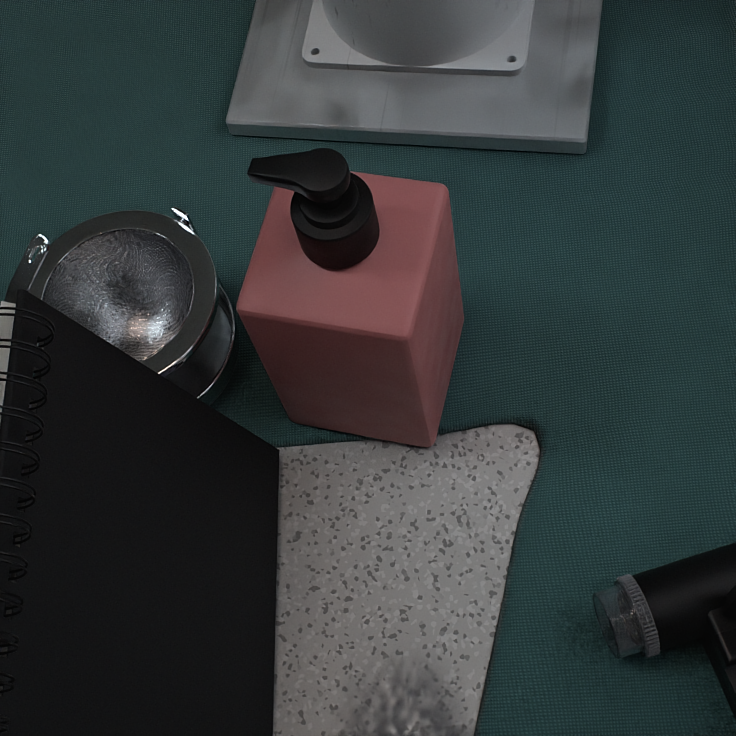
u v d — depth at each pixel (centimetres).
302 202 47.6
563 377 60.4
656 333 60.7
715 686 53.0
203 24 74.0
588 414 59.4
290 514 59.5
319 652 56.3
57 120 72.3
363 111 67.6
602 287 62.3
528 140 65.4
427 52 66.6
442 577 57.1
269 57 70.2
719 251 62.2
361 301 49.2
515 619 55.6
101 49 74.2
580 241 63.6
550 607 55.5
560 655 54.5
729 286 61.2
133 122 71.4
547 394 60.2
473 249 64.4
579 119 65.2
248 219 67.2
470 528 57.9
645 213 63.8
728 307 60.8
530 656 54.7
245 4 74.2
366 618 56.7
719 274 61.6
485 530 57.8
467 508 58.4
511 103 66.3
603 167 65.4
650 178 64.7
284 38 70.7
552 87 66.4
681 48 67.9
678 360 59.9
